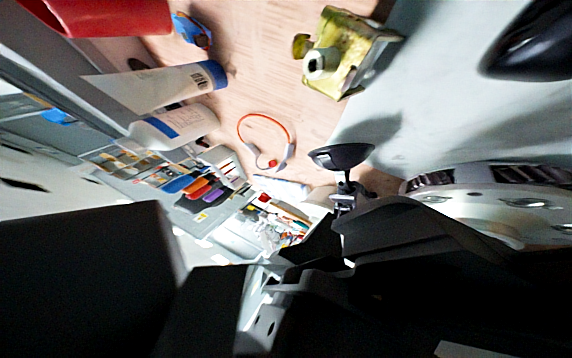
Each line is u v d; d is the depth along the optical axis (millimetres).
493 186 96
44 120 4815
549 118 81
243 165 428
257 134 242
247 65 141
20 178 2991
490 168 107
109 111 201
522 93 78
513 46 57
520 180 94
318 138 182
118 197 5061
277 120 189
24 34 128
